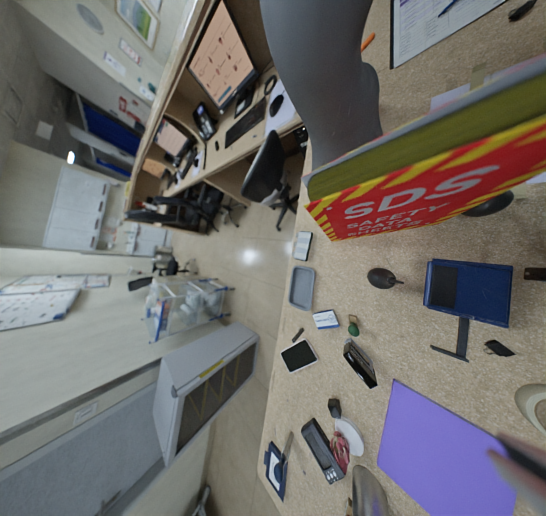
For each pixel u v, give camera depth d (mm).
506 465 70
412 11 380
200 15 518
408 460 269
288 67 190
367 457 313
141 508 1110
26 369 887
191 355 1080
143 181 2303
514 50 264
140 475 1159
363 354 345
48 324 1297
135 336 1331
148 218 1584
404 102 365
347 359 302
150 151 1692
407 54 373
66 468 819
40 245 2694
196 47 693
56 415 716
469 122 104
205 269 2494
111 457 989
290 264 518
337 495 336
